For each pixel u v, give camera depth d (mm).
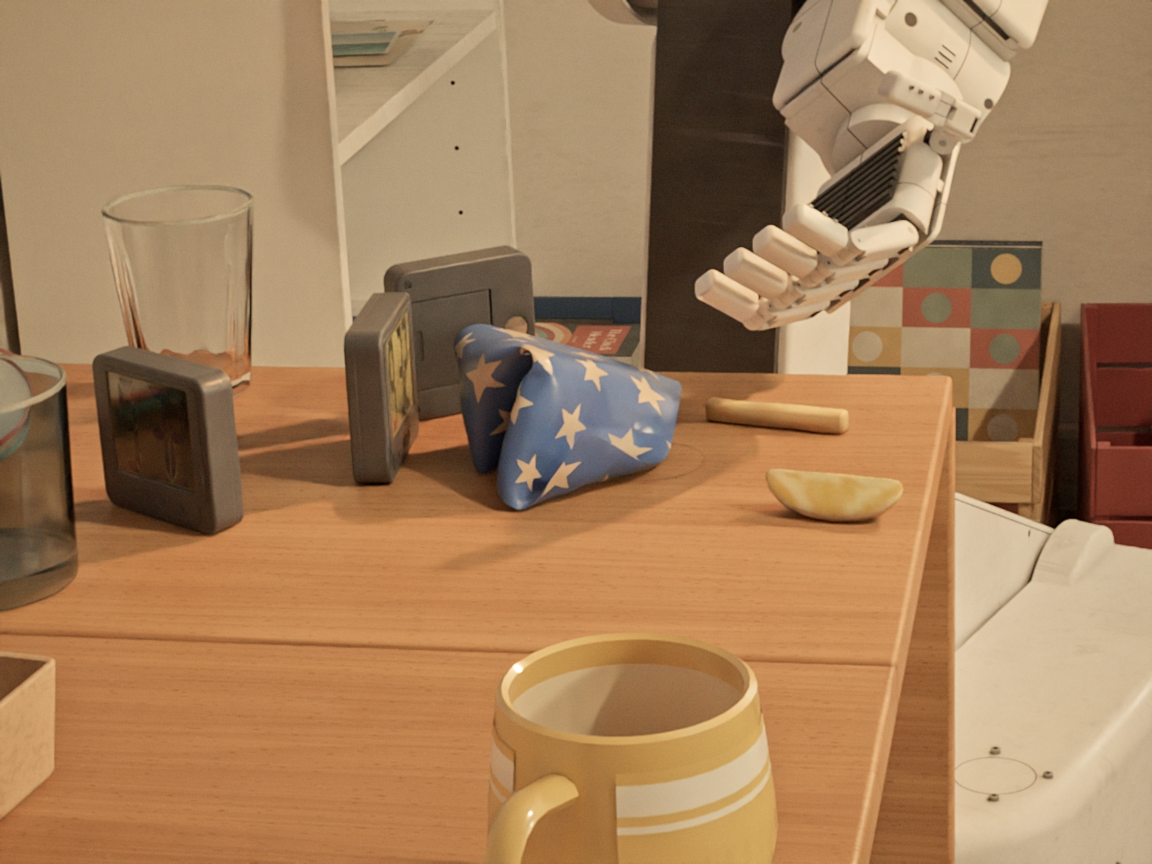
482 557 1171
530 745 803
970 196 3150
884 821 1485
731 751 804
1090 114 3091
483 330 1287
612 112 3198
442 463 1288
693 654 856
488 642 1083
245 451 1318
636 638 861
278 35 1996
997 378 3100
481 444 1264
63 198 2072
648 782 793
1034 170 3125
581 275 3273
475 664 1064
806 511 1192
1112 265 3145
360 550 1186
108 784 978
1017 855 1701
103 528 1226
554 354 1243
